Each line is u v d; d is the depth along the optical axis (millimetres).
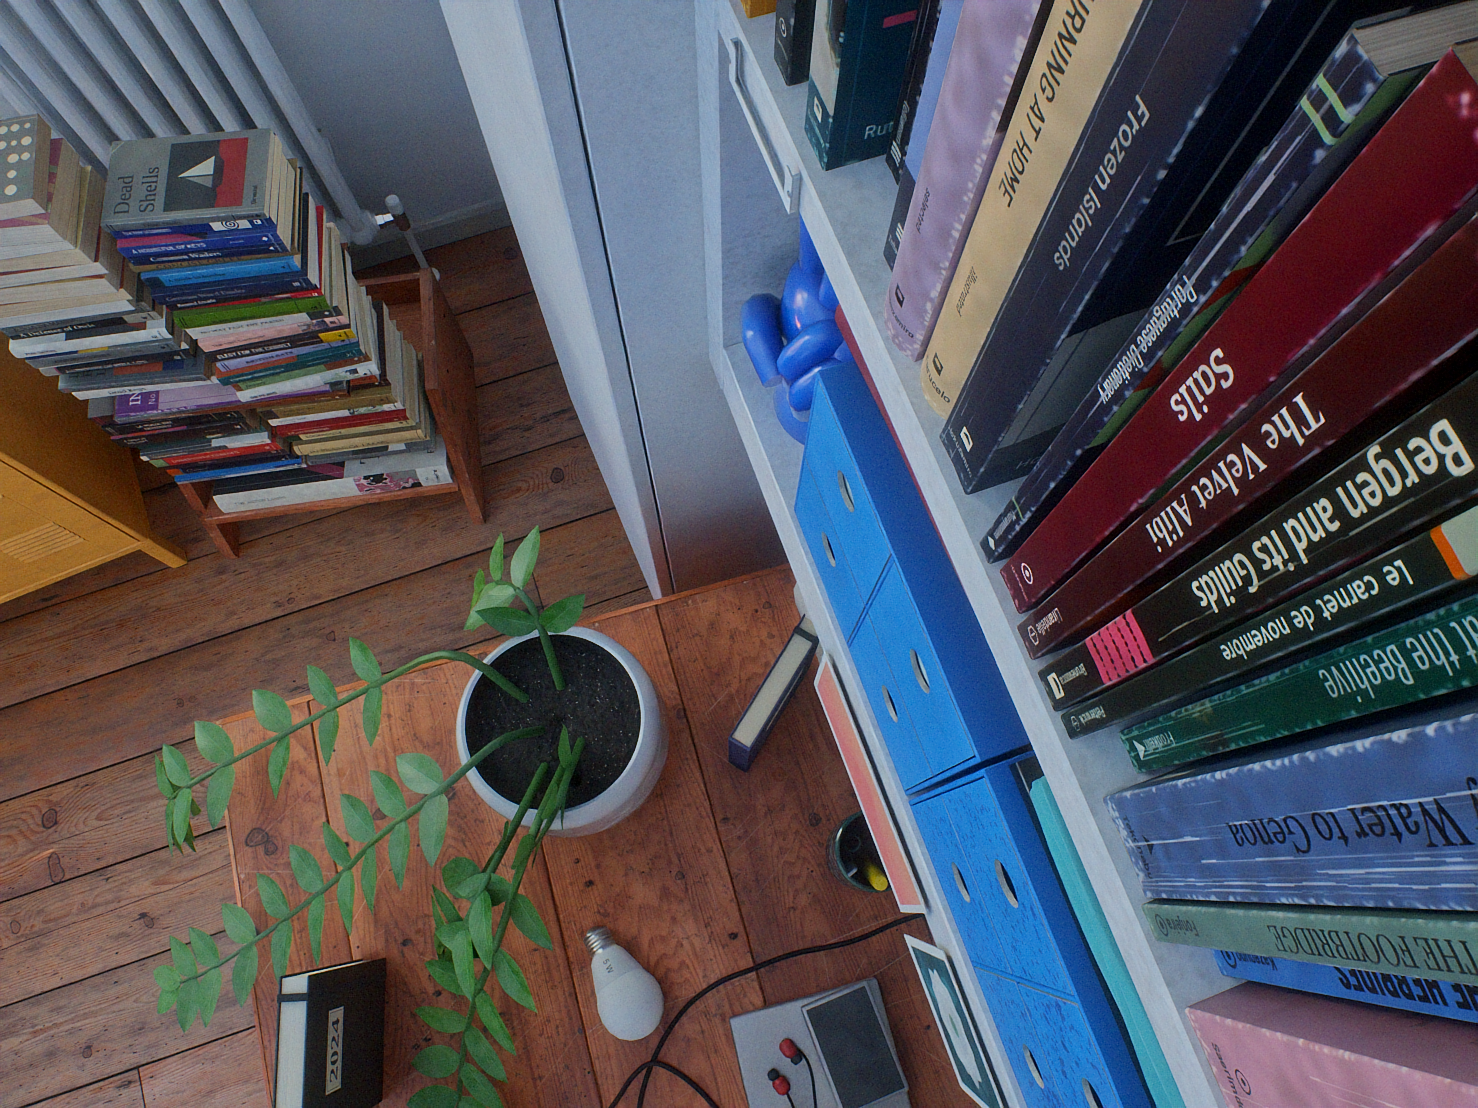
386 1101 912
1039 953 443
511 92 613
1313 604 185
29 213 1032
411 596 1842
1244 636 210
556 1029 932
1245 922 248
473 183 1955
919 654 479
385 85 1670
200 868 1693
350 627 1823
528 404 1960
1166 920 295
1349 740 195
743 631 1049
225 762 955
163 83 1394
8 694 1779
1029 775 425
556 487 1909
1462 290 132
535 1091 916
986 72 240
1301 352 169
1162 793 277
